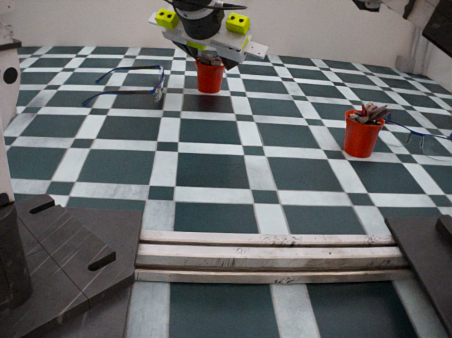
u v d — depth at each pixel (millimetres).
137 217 349
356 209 454
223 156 536
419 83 958
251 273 337
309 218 432
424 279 304
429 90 915
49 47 972
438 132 684
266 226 415
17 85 207
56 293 252
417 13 297
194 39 627
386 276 350
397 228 363
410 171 544
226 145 564
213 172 499
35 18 945
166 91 732
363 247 355
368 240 355
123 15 963
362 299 334
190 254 324
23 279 236
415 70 1029
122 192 446
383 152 589
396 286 349
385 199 476
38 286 255
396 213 452
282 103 726
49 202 338
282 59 1001
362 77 936
